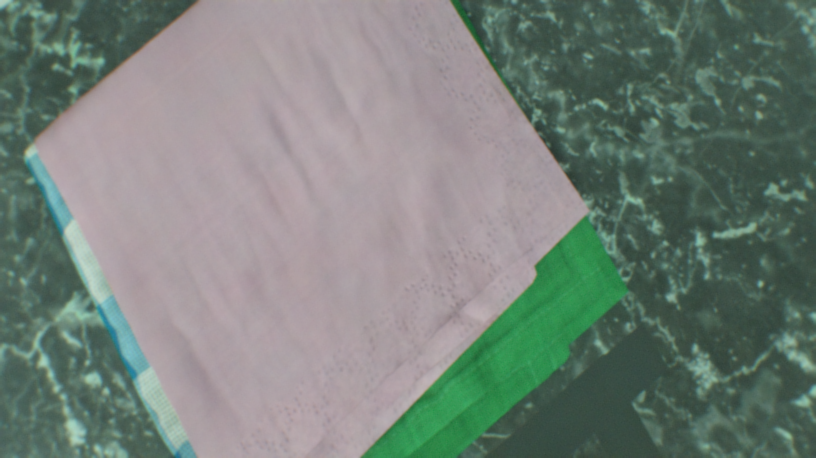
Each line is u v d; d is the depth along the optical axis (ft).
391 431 1.751
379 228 1.780
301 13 1.827
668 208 1.846
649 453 1.780
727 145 1.864
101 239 1.752
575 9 1.902
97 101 1.768
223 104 1.798
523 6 1.903
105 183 1.761
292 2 1.828
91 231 1.752
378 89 1.819
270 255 1.772
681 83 1.881
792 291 1.824
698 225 1.842
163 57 1.787
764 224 1.842
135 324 1.742
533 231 1.799
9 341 1.805
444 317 1.758
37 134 1.862
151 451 1.778
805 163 1.860
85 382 1.795
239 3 1.817
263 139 1.797
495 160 1.819
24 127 1.864
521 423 1.787
